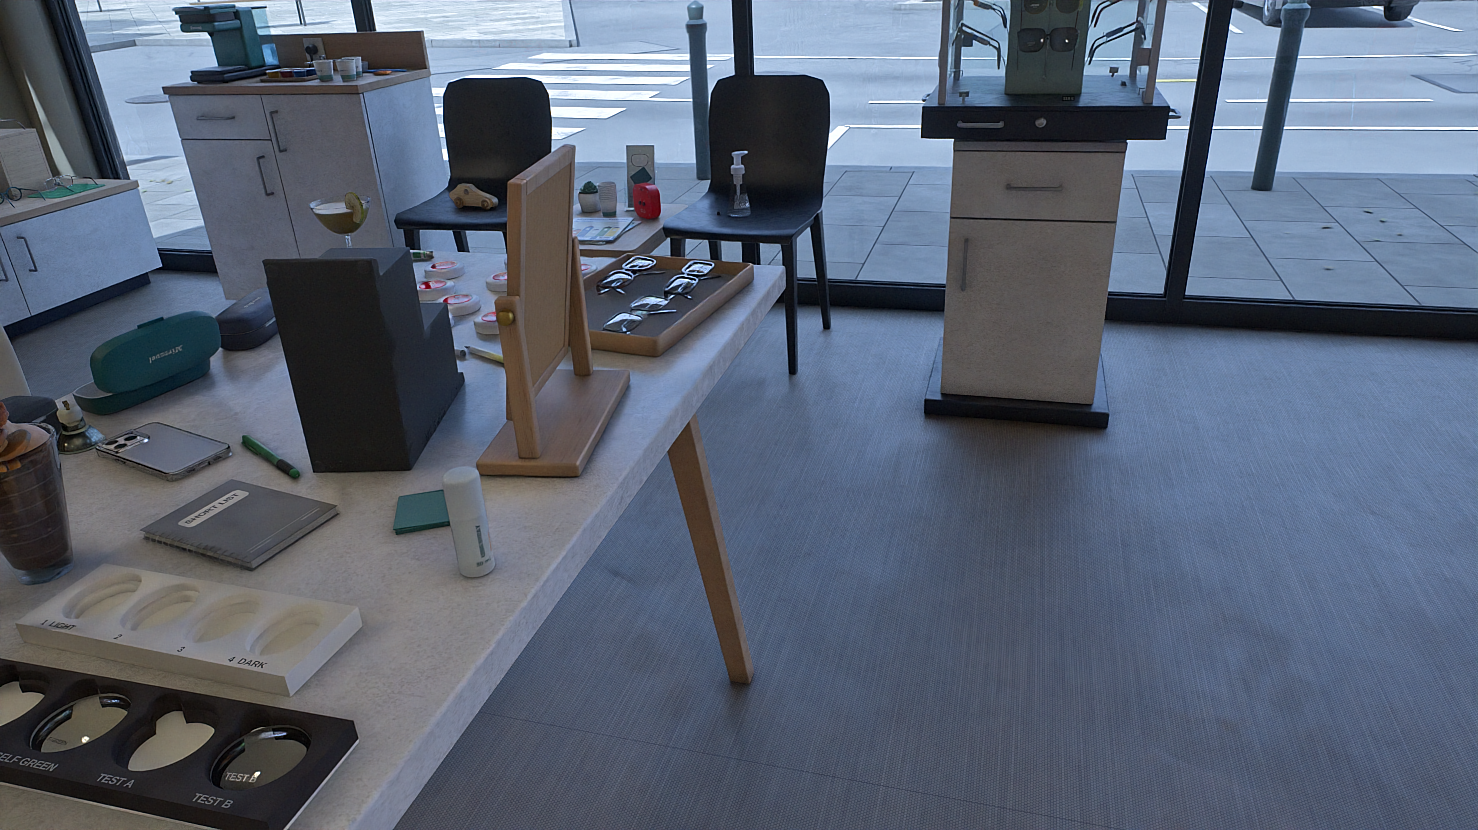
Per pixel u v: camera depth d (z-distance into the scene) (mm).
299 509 948
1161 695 1735
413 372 1044
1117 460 2506
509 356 955
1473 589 1968
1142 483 2397
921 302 3562
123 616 789
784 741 1674
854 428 2735
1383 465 2426
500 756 1671
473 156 3564
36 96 4208
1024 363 2689
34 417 1113
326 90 3224
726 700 1771
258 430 1138
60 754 650
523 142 3513
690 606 2028
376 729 686
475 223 3207
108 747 654
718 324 1391
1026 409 2703
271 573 868
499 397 1193
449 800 1588
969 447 2604
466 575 847
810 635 1927
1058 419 2690
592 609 2033
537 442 999
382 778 644
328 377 984
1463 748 1595
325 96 3246
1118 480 2415
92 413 1203
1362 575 2025
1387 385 2837
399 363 1002
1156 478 2416
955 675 1805
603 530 963
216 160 3477
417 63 3544
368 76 3395
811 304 3685
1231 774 1567
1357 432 2587
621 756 1659
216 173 3501
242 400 1219
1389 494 2303
